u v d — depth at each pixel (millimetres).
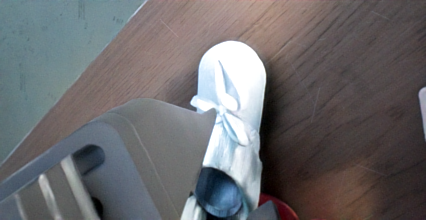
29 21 1258
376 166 179
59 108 274
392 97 174
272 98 201
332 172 188
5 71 1327
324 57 188
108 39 1107
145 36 237
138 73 240
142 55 238
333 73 186
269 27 200
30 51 1263
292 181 198
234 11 208
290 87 196
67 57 1186
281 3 196
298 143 196
